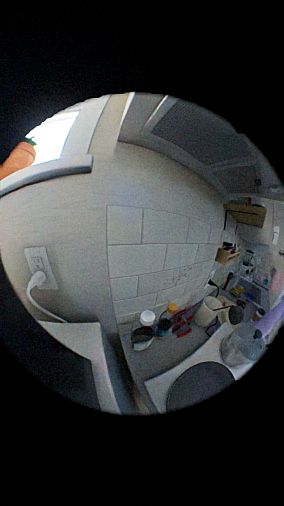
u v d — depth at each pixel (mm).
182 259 271
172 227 218
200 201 232
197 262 313
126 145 115
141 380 123
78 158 82
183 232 236
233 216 353
